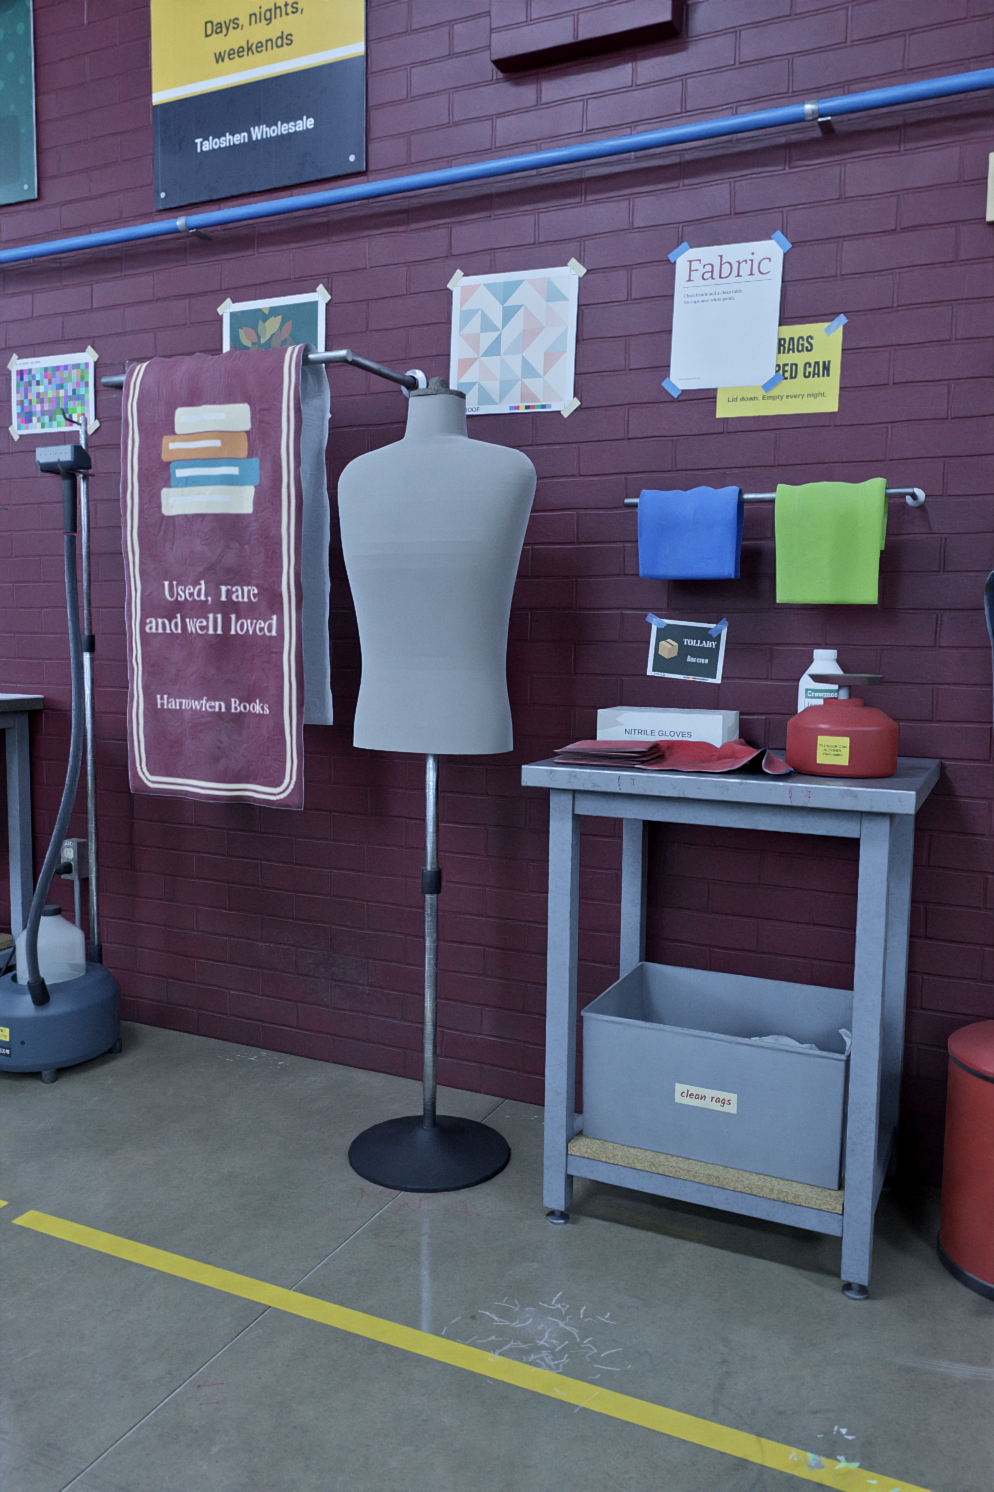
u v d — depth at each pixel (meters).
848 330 2.212
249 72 2.734
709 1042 1.997
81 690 2.743
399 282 2.623
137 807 3.098
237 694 2.498
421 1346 1.750
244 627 2.484
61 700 3.186
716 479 2.347
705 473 2.356
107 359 3.013
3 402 3.186
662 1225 2.117
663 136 2.259
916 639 2.206
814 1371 1.703
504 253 2.506
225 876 2.987
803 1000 2.276
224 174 2.790
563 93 2.418
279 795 2.456
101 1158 2.357
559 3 2.344
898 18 2.129
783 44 2.220
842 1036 2.248
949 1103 1.980
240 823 2.952
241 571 2.475
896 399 2.185
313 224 2.708
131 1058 2.905
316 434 2.480
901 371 2.178
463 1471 1.492
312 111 2.669
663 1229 2.103
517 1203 2.192
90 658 2.921
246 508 2.455
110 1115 2.565
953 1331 1.805
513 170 2.409
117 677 3.090
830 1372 1.701
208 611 2.488
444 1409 1.610
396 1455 1.519
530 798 2.589
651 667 2.438
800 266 2.241
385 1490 1.457
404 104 2.580
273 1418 1.587
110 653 3.094
